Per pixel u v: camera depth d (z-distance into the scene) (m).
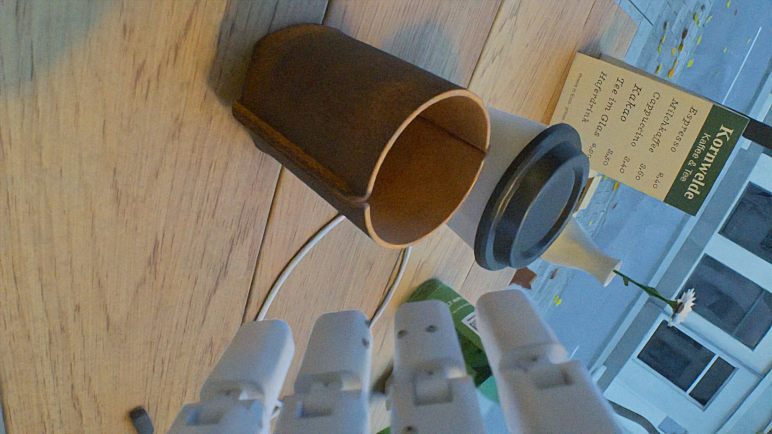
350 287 0.389
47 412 0.240
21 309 0.202
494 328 0.097
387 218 0.224
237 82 0.224
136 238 0.229
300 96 0.194
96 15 0.165
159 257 0.244
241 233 0.276
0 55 0.149
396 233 0.215
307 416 0.080
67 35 0.162
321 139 0.185
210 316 0.294
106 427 0.278
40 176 0.181
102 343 0.245
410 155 0.244
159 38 0.187
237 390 0.091
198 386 0.321
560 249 0.513
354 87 0.182
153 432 0.300
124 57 0.181
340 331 0.105
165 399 0.304
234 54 0.215
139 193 0.218
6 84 0.155
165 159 0.218
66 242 0.203
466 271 0.539
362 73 0.185
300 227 0.310
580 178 0.264
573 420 0.065
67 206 0.195
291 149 0.194
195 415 0.081
